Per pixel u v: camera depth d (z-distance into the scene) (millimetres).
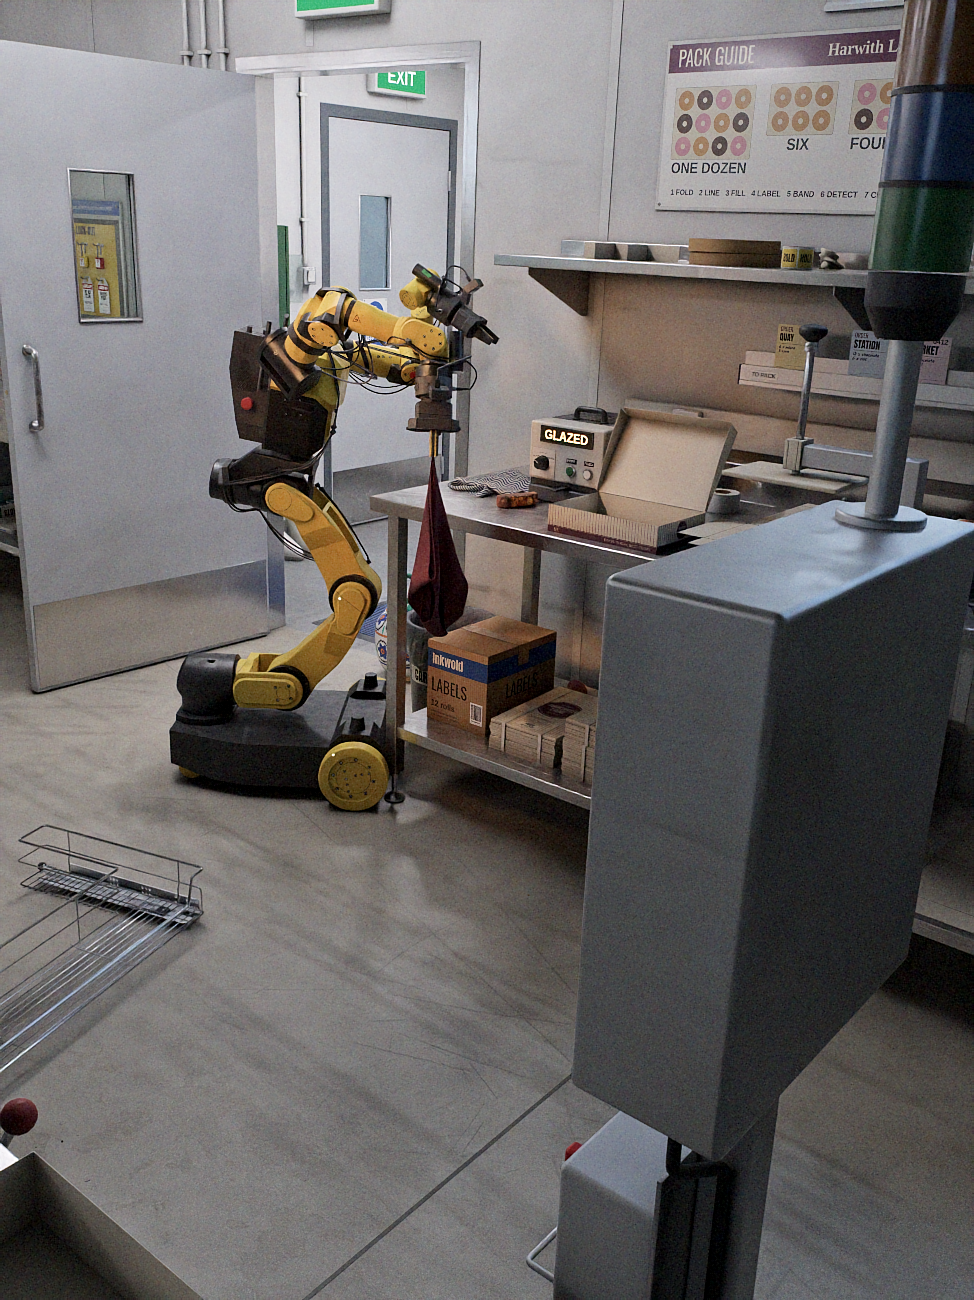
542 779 3219
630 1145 972
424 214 6654
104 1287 892
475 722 3474
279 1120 2324
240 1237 2059
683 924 711
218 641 4801
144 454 4359
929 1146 2325
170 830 3389
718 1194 898
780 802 680
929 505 3104
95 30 4790
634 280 3559
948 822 3070
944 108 734
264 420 3348
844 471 2641
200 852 3279
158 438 4383
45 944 2849
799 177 3181
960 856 2902
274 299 4662
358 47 3997
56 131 3853
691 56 3289
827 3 3040
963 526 834
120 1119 2313
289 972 2775
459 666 3461
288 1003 2667
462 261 3929
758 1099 766
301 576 5814
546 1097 2410
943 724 883
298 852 3297
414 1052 2525
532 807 3600
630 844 722
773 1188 2207
